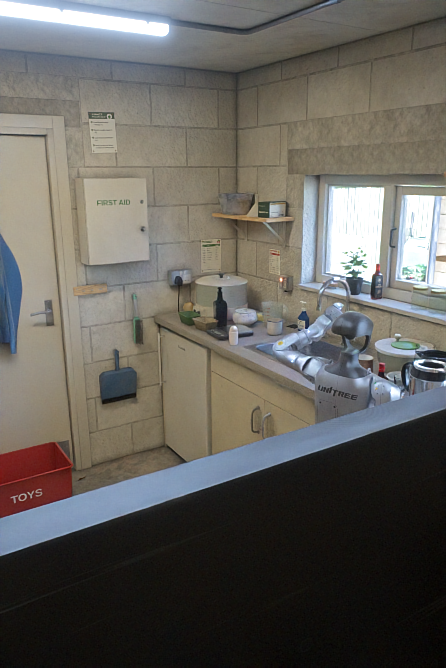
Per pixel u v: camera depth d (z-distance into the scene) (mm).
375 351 2793
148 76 3191
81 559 55
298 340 2119
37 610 54
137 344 3542
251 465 67
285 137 3178
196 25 2311
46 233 3123
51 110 2963
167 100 3282
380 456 76
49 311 3173
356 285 2917
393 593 81
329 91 2838
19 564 52
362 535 76
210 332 3086
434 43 2302
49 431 3399
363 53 2619
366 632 79
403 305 2706
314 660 74
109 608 58
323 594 73
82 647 56
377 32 2495
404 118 2485
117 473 3479
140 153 3269
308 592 72
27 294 3145
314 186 3148
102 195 3055
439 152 2359
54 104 2964
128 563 58
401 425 78
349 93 2728
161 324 3474
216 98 3441
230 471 66
